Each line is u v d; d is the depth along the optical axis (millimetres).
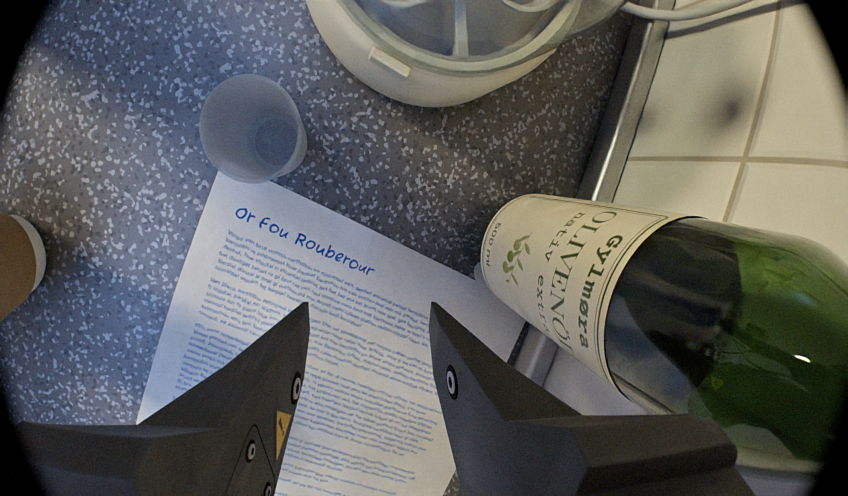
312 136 218
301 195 222
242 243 218
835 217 123
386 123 226
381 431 260
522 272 168
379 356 251
